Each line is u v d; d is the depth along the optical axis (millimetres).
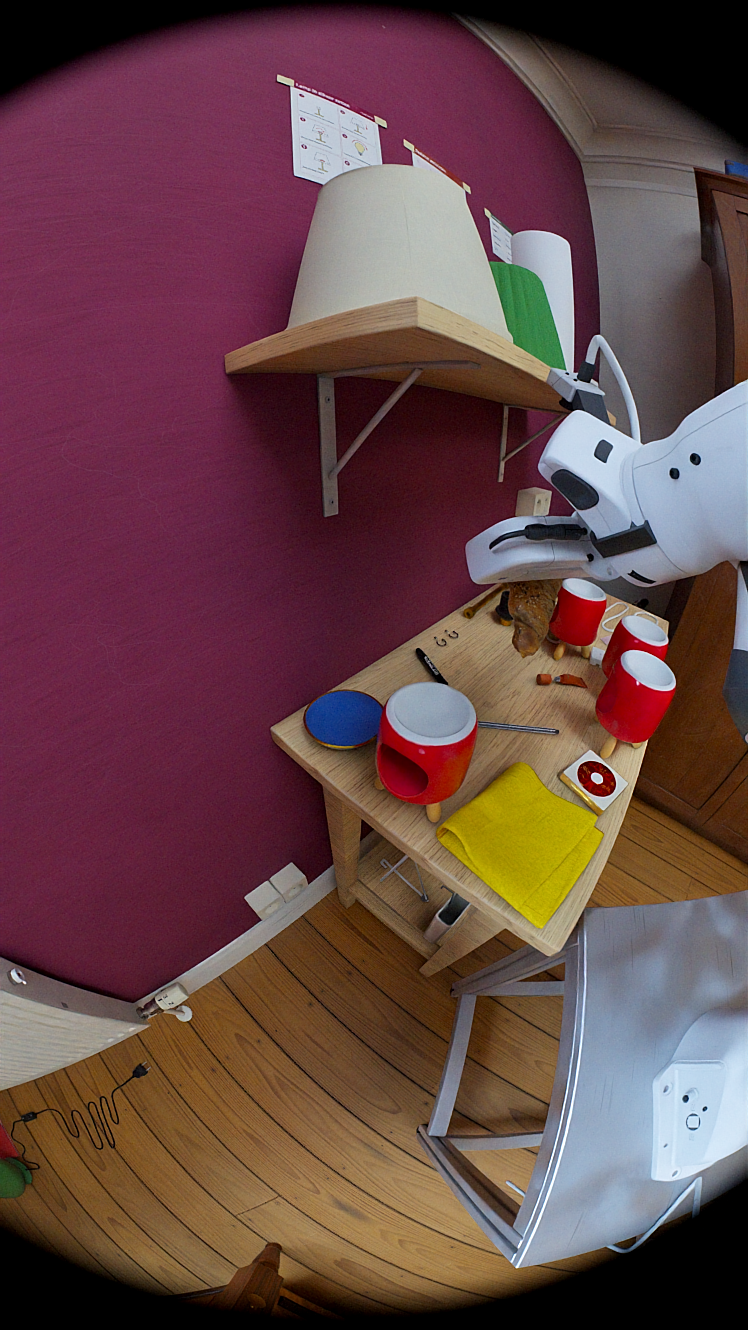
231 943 736
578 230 492
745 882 669
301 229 212
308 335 190
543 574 273
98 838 374
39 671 267
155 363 223
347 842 662
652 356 763
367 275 163
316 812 722
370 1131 396
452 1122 392
